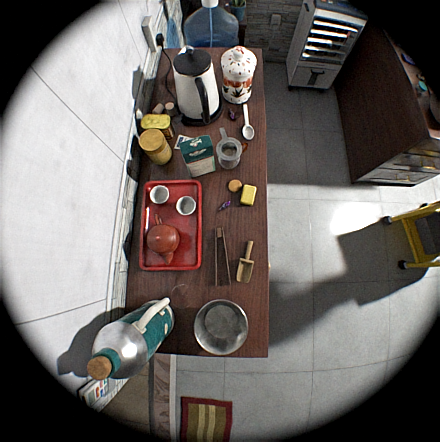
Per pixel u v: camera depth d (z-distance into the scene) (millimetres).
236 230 694
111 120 543
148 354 402
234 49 628
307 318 1354
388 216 1452
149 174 742
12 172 264
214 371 1280
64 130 372
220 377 1271
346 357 1286
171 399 1229
